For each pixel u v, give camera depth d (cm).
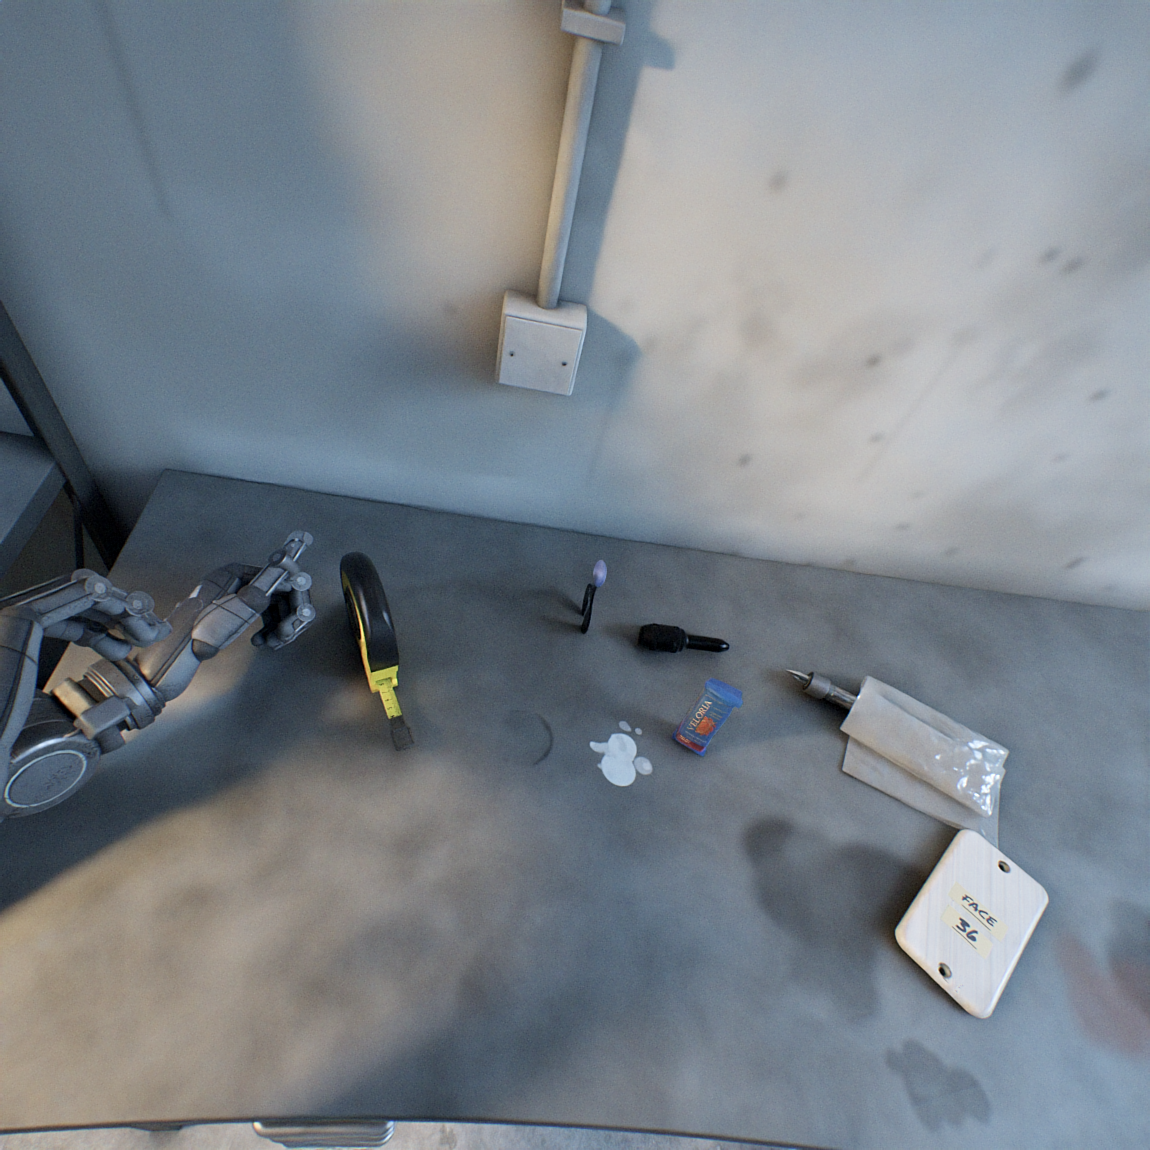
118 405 85.3
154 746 70.7
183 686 65.9
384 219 67.0
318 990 61.9
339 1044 60.2
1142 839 84.2
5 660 42.0
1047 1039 70.6
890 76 58.2
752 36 56.3
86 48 59.5
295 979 62.1
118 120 62.9
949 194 64.4
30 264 73.0
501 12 55.7
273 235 68.8
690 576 94.6
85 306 75.9
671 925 69.3
